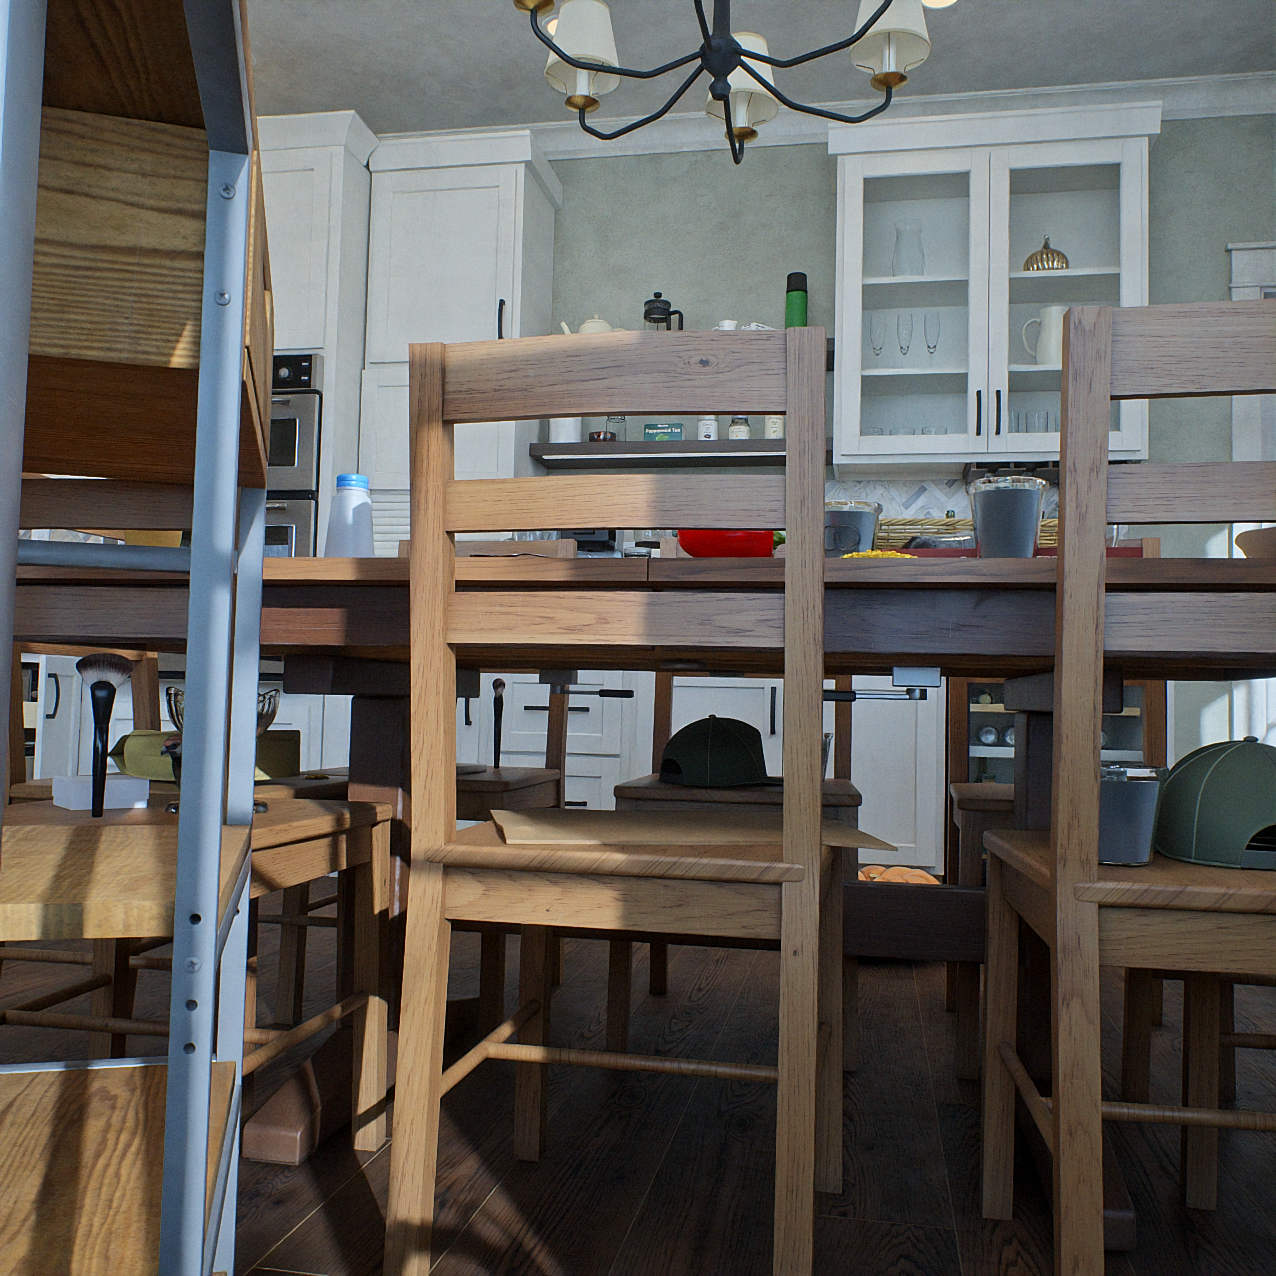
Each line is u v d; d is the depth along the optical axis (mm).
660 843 1221
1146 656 1269
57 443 960
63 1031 2089
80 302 714
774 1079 1286
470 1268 1257
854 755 3553
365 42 3914
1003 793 2093
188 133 736
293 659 1604
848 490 4214
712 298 4356
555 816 1448
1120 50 3856
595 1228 1359
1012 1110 1412
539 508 1148
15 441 192
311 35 3880
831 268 4280
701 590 1363
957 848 2359
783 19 3726
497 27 3808
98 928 699
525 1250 1301
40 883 761
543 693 3744
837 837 1295
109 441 948
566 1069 1942
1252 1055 2114
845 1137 1665
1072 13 3658
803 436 1094
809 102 4235
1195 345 1004
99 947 1653
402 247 4154
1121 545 2382
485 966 2103
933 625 1312
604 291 4435
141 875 804
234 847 961
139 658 2162
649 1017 2274
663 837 1251
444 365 1171
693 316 4365
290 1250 1288
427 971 1169
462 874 1188
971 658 1455
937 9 3644
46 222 711
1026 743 1650
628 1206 1421
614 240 4440
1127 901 1029
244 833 1059
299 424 3916
